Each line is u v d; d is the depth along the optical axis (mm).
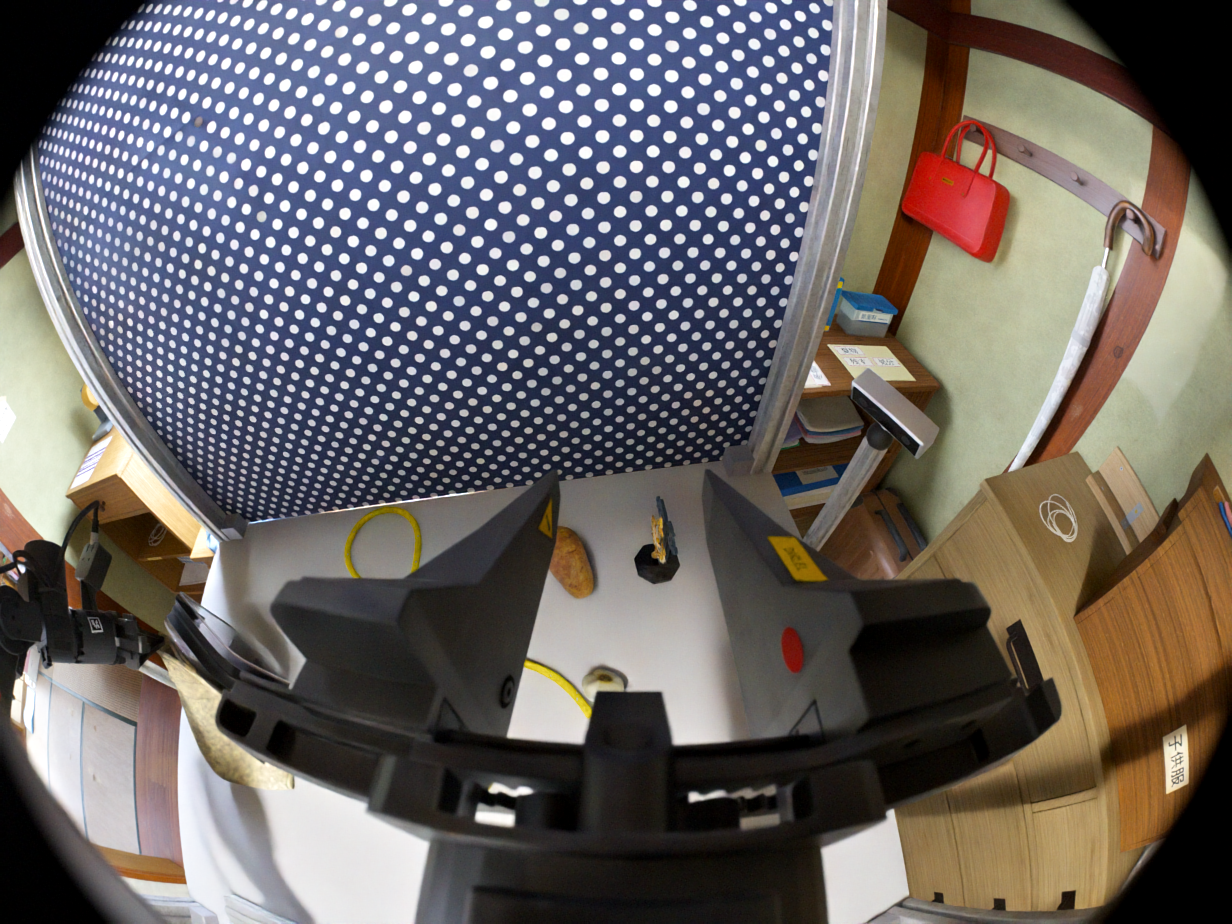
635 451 648
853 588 54
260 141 212
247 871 247
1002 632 421
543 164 316
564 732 439
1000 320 657
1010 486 447
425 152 283
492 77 240
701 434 640
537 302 433
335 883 280
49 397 425
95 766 598
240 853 263
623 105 278
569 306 444
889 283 998
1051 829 198
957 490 909
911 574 652
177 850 576
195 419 427
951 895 334
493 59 225
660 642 508
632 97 273
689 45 231
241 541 598
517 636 96
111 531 682
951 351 850
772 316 485
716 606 536
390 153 274
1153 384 265
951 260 753
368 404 493
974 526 490
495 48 217
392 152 273
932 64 437
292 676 457
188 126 153
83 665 947
